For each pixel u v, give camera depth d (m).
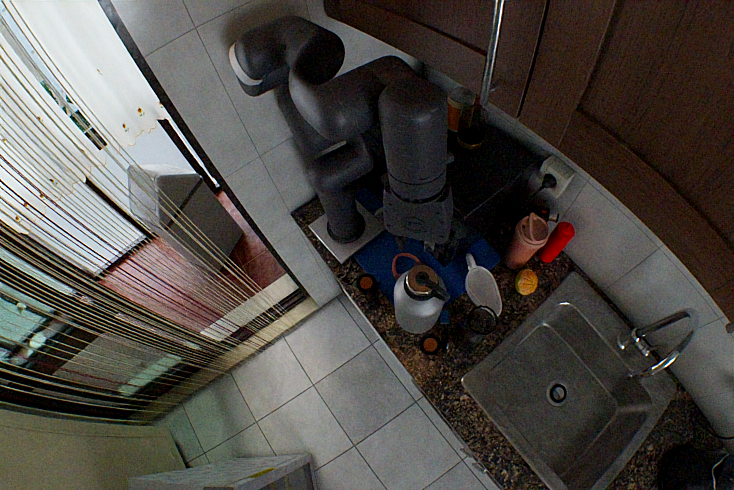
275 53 0.472
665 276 0.590
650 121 0.243
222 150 0.780
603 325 0.778
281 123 0.833
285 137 0.877
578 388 0.848
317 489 1.381
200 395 1.690
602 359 0.795
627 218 0.633
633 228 0.629
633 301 0.727
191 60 0.567
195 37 0.537
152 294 2.077
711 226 0.221
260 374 1.725
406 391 1.591
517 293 0.874
